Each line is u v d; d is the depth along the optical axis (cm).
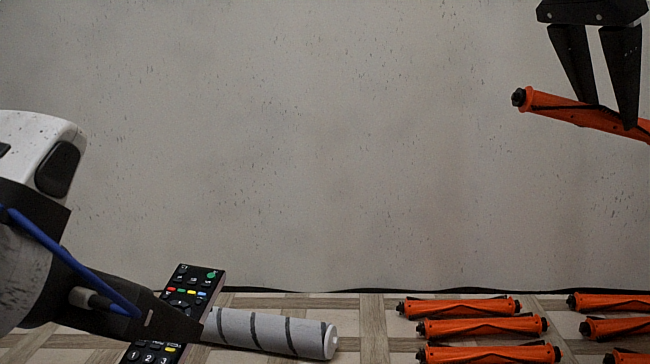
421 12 86.2
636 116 61.5
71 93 91.2
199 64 90.3
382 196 94.1
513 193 92.6
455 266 97.5
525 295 95.3
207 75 90.6
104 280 34.8
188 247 98.8
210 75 90.6
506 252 95.4
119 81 91.2
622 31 55.1
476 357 75.2
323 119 91.0
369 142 92.0
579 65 63.3
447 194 93.9
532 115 89.4
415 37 87.0
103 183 95.0
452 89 89.8
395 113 90.0
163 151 94.3
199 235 98.4
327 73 89.4
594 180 92.8
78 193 95.2
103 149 93.7
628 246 94.5
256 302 94.7
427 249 95.7
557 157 91.4
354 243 96.8
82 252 98.0
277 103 90.5
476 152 92.4
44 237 26.9
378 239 96.4
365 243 96.8
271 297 96.3
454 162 92.9
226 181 95.3
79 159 32.6
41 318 33.5
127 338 34.9
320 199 93.9
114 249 97.8
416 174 92.4
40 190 30.3
